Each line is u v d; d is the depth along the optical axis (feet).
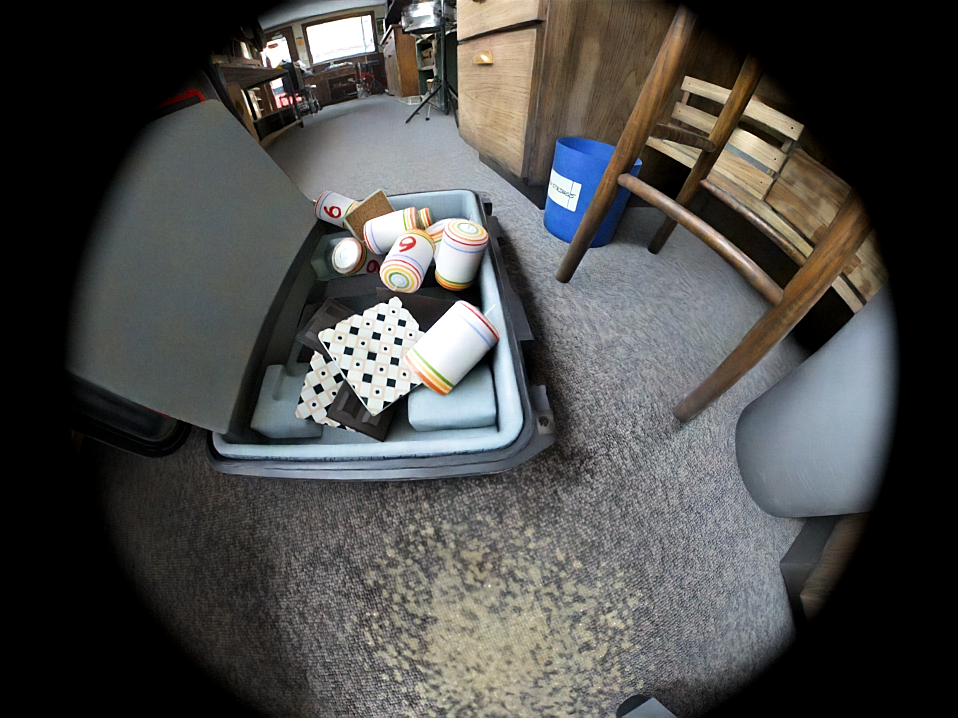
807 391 0.583
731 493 0.833
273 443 0.887
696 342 1.258
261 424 0.781
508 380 0.757
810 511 0.531
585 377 1.128
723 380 0.768
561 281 1.427
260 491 0.821
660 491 0.867
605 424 1.016
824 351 0.549
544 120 1.244
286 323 1.093
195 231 0.590
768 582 0.591
